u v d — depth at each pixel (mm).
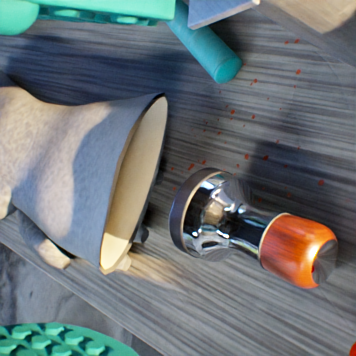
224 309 399
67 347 89
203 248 367
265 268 349
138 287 461
